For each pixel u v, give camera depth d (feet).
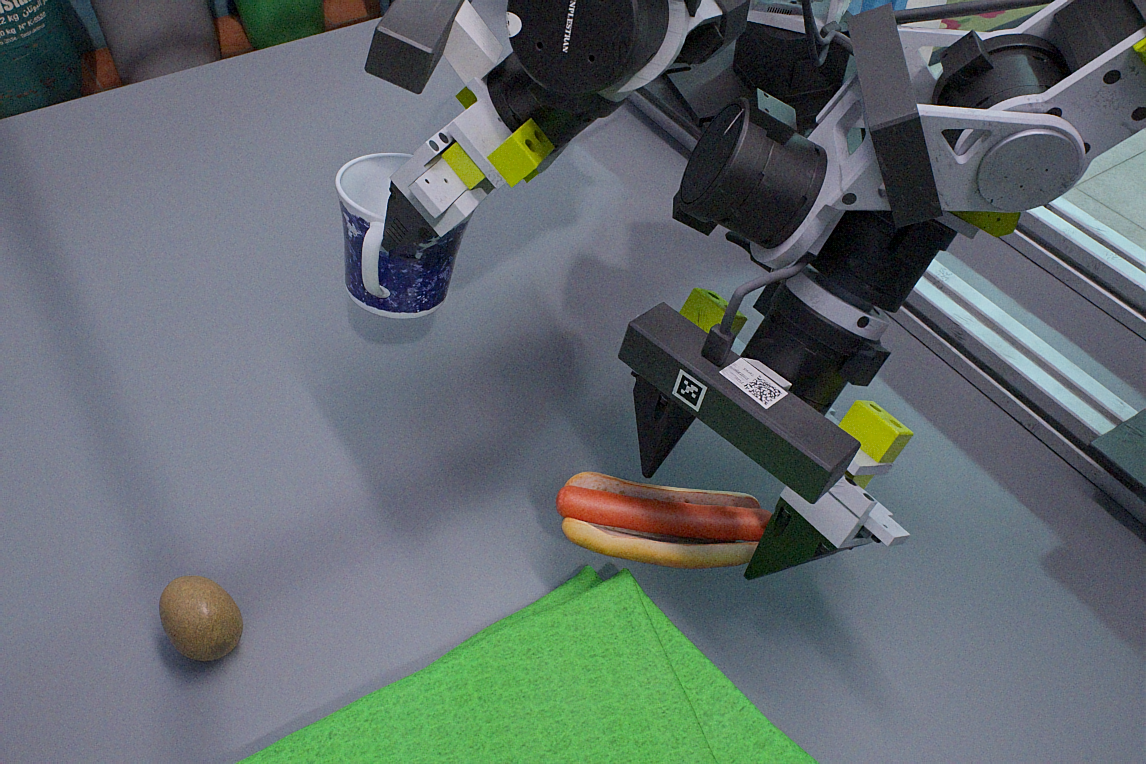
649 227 2.847
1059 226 2.661
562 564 2.077
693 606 2.014
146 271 2.689
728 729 1.760
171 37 7.481
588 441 2.304
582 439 2.308
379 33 1.568
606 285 2.675
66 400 2.369
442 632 1.967
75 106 3.236
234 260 2.725
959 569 2.082
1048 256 2.709
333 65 3.432
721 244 2.799
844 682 1.906
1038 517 2.175
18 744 1.803
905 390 2.427
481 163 1.673
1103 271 2.580
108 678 1.892
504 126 1.767
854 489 1.647
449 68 3.428
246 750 1.801
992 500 2.204
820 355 1.698
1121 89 1.359
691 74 3.067
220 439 2.294
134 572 2.051
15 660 1.915
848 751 1.814
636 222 2.861
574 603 1.888
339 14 8.734
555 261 2.739
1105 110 1.384
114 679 1.891
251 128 3.163
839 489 1.664
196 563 2.067
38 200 2.895
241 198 2.914
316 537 2.115
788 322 1.716
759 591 2.039
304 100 3.278
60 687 1.878
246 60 3.447
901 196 1.485
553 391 2.410
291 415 2.347
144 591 2.021
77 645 1.938
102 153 3.059
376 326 2.555
